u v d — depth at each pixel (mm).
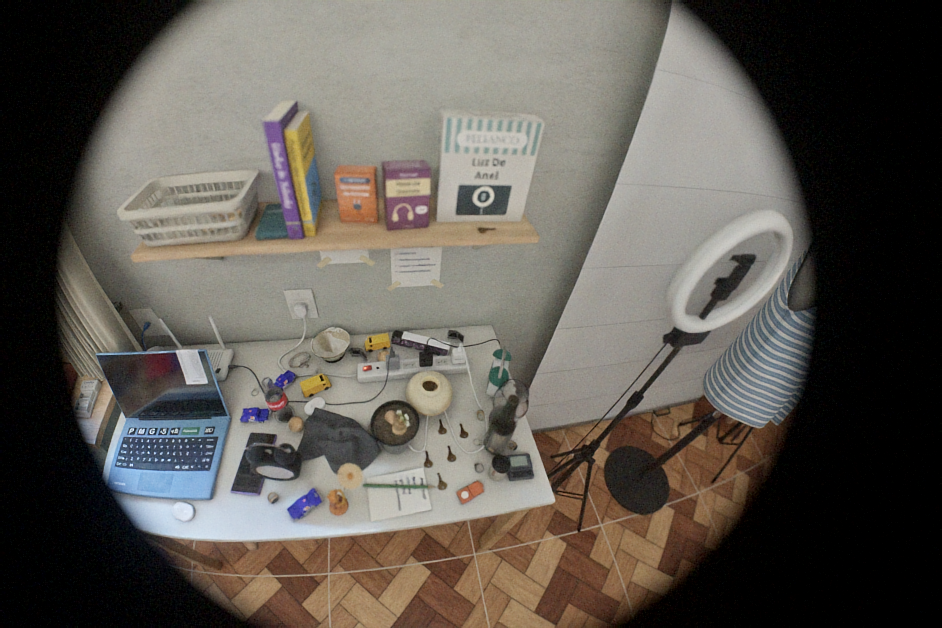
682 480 1475
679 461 1551
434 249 941
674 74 585
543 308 1190
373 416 796
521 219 764
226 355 983
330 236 672
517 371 1447
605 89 712
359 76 632
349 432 844
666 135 675
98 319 715
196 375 779
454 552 1248
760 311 805
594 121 761
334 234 678
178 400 800
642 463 1516
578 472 1514
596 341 1156
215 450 775
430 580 1167
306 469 780
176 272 857
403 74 642
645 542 1268
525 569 1205
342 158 737
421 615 1072
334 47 590
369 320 1096
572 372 1271
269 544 1209
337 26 566
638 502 1382
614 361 1274
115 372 738
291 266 908
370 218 711
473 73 659
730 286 573
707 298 1105
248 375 966
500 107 714
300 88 628
